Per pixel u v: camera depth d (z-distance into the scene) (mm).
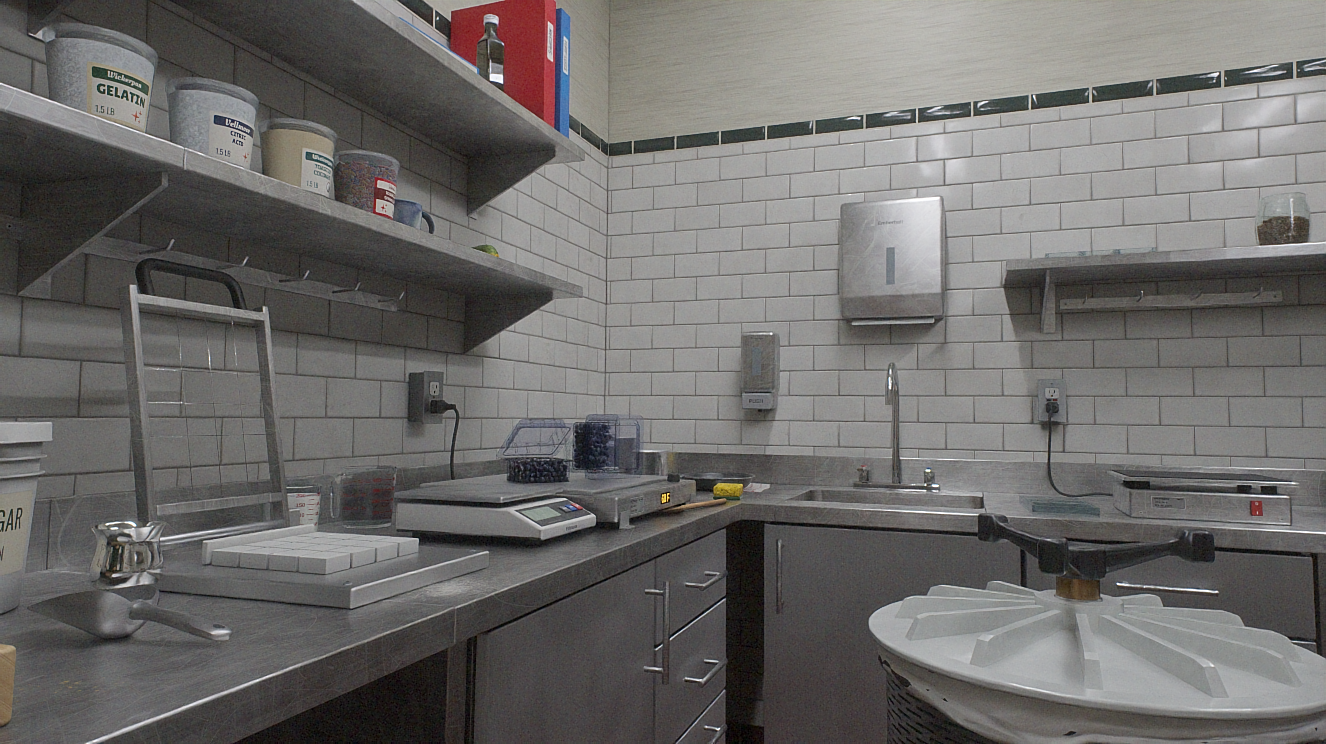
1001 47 2454
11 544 846
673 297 2757
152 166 1004
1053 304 2362
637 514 1570
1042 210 2391
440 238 1495
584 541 1339
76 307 1166
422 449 1880
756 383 2548
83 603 735
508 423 2230
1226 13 2269
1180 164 2284
